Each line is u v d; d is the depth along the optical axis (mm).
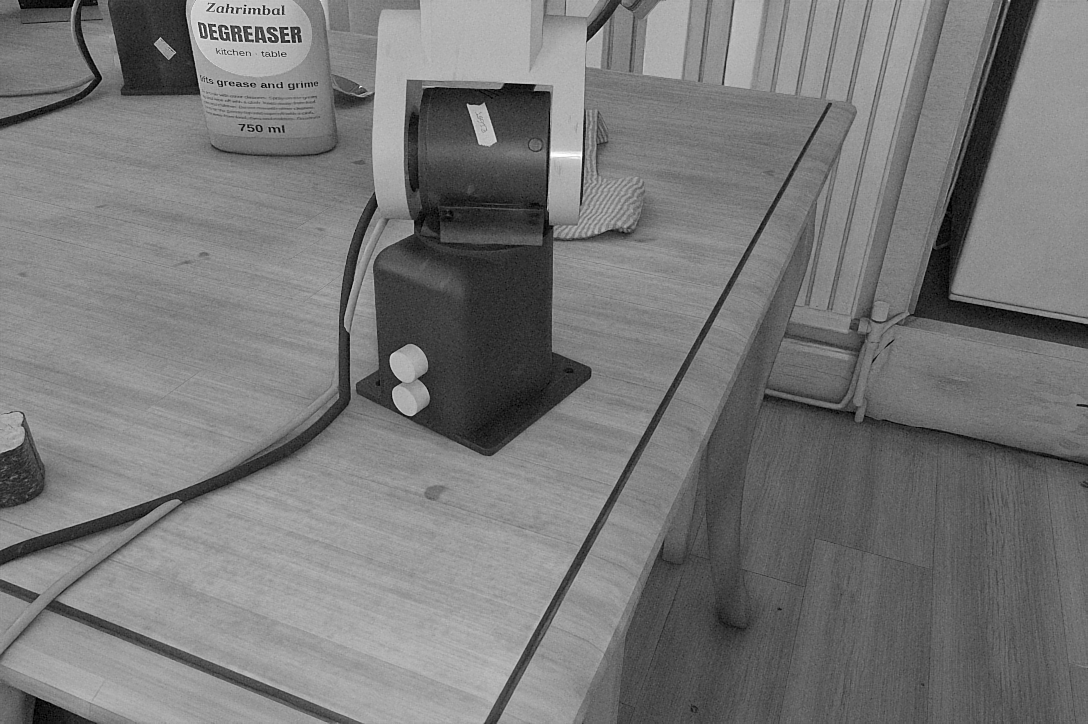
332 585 365
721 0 1412
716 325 552
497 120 399
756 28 1001
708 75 1474
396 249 424
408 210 415
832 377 1754
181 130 805
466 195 409
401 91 398
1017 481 1617
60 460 425
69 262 590
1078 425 1633
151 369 490
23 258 593
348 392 450
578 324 543
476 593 363
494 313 426
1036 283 1625
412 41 400
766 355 1035
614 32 1495
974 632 1328
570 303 564
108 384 477
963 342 1631
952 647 1304
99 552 370
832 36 1384
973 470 1639
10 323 525
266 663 333
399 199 409
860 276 1552
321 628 347
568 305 562
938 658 1287
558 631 352
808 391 1788
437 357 426
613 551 390
